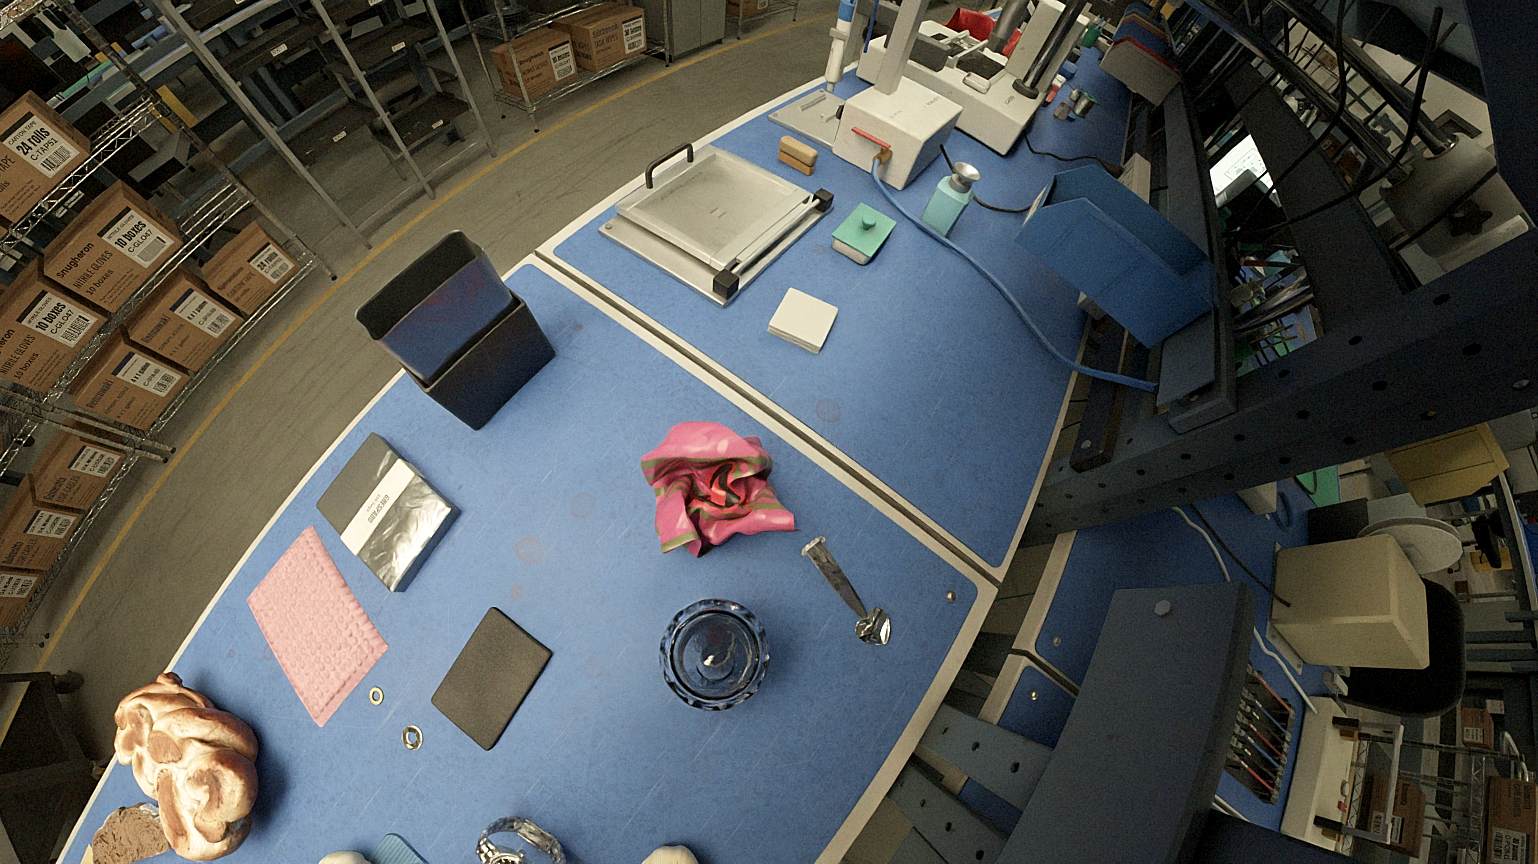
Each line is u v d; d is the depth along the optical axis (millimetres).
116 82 535
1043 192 332
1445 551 271
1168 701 156
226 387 1258
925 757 1141
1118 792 149
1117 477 353
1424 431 127
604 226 494
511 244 1603
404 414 399
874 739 348
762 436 432
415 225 1609
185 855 173
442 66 1351
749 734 342
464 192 1698
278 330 1370
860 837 1047
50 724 576
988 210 613
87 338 700
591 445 411
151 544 1008
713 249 483
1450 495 149
